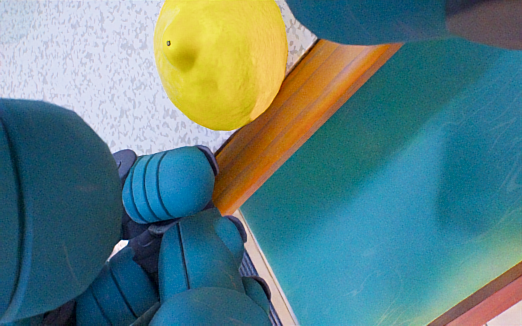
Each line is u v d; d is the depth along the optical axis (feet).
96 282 0.747
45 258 0.191
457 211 1.563
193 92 0.675
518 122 1.448
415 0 0.165
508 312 2.968
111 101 1.092
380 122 1.656
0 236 0.174
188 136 0.994
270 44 0.692
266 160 0.908
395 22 0.182
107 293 0.737
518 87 1.437
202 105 0.691
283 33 0.726
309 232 1.835
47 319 0.728
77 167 0.202
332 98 0.834
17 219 0.180
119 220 0.229
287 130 0.876
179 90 0.682
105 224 0.213
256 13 0.679
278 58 0.715
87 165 0.207
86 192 0.204
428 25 0.174
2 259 0.177
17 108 0.200
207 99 0.683
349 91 0.847
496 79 1.464
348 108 1.707
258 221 1.958
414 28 0.180
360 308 1.772
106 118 1.106
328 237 1.797
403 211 1.647
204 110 0.697
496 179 1.496
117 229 0.228
